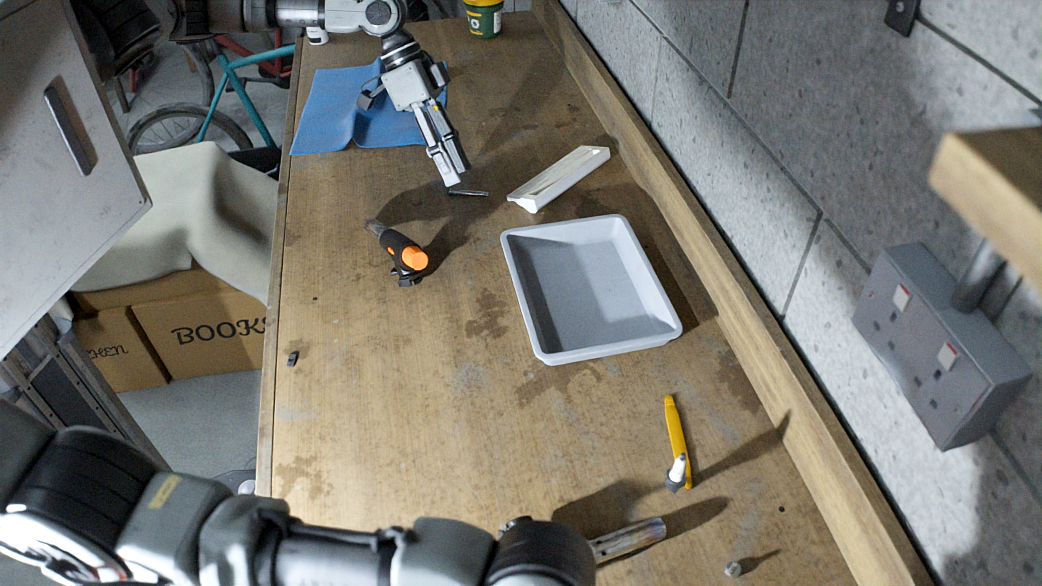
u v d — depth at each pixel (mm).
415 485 712
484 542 395
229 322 1803
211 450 1749
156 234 1545
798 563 634
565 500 696
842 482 624
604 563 644
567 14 1447
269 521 394
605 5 1192
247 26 948
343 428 766
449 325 881
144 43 649
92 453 395
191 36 928
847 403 651
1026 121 363
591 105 1283
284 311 905
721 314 856
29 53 508
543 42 1511
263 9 939
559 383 809
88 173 600
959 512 500
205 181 1682
